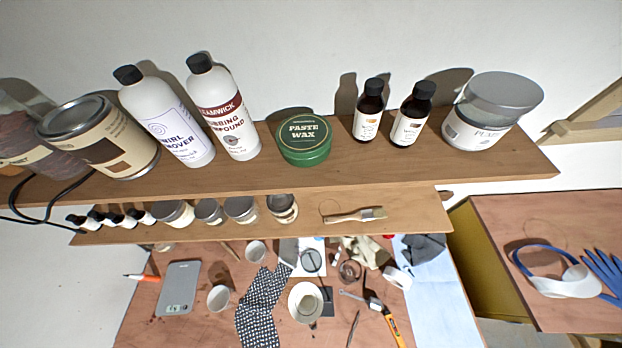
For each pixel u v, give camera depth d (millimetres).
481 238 772
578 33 316
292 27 304
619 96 399
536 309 587
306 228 619
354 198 659
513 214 742
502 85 287
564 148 561
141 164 385
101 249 831
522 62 354
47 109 430
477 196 794
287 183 351
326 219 619
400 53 338
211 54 337
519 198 773
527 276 634
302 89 394
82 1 277
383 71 365
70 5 280
